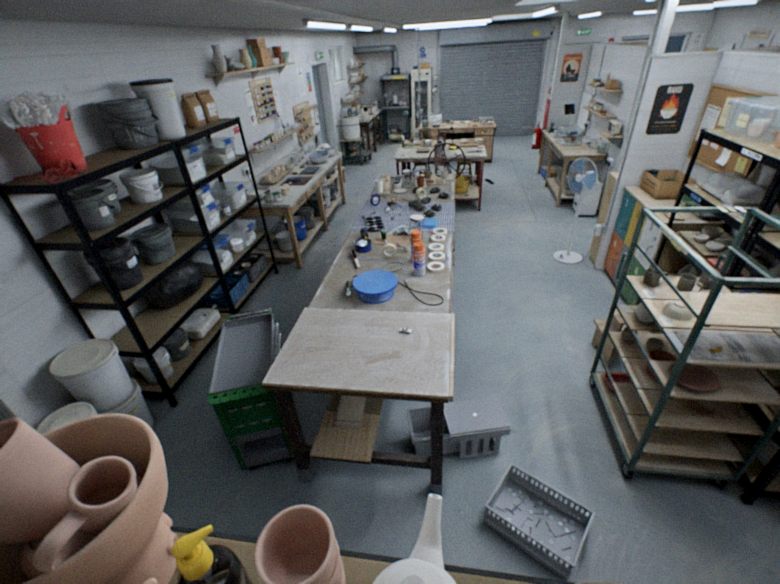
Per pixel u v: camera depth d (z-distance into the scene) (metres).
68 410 2.427
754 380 2.007
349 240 3.395
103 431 0.481
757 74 2.855
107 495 0.404
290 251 4.962
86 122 2.750
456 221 5.880
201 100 3.557
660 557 2.035
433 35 9.586
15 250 2.331
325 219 5.766
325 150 6.303
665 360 2.372
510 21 9.208
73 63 2.643
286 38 5.881
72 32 2.629
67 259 2.648
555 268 4.556
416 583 0.367
